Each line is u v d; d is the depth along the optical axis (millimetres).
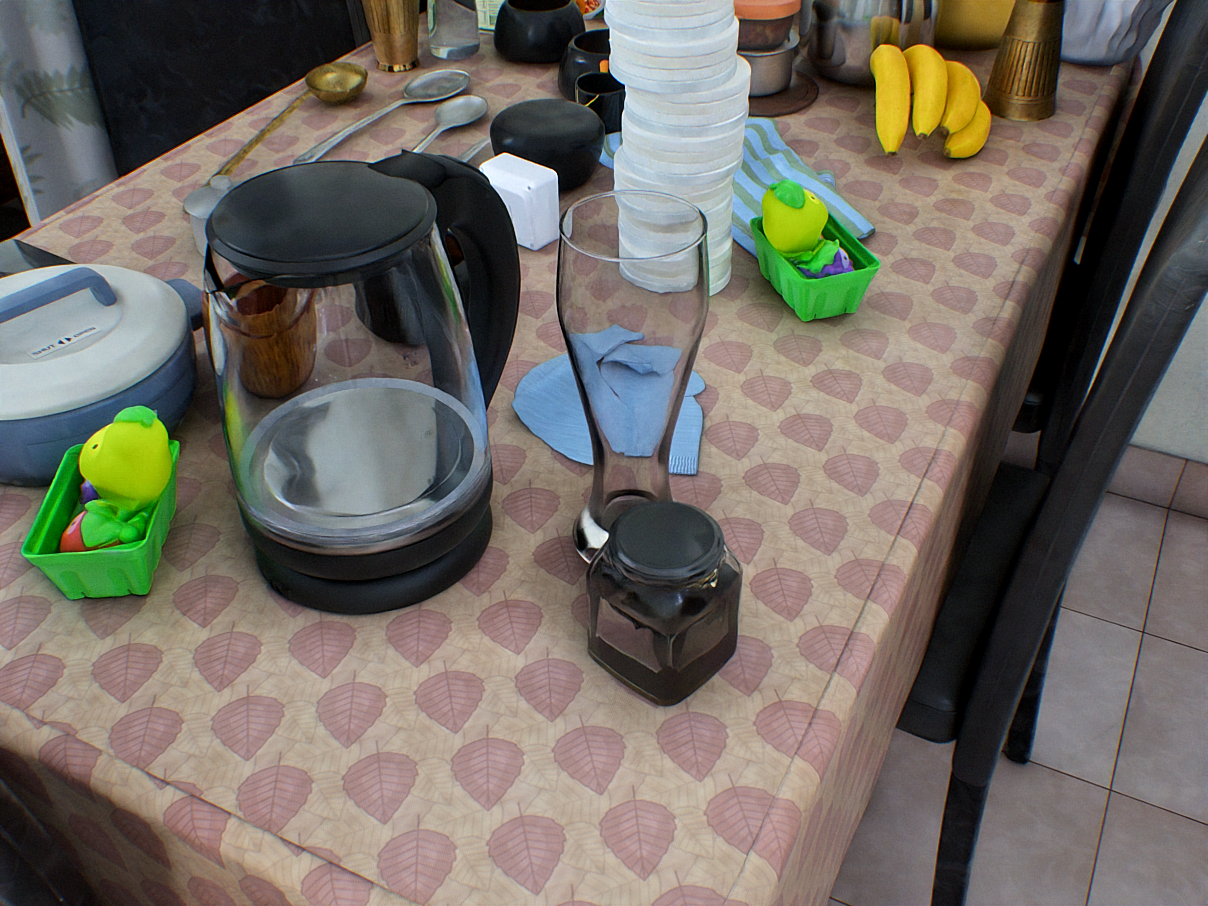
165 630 753
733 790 657
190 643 744
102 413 828
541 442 900
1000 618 993
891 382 957
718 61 929
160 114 1767
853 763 797
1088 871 1452
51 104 1852
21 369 822
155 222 1178
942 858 1201
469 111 1375
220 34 1721
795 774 665
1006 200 1202
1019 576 957
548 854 627
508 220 776
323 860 625
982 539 1250
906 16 1359
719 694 709
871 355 988
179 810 651
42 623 758
